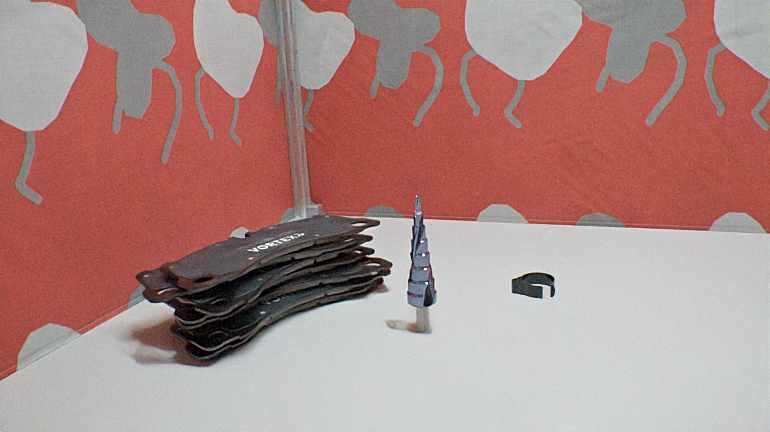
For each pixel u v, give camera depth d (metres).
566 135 0.706
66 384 0.404
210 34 0.648
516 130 0.727
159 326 0.503
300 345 0.456
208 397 0.385
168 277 0.459
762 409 0.322
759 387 0.345
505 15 0.692
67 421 0.356
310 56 0.800
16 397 0.384
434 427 0.341
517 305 0.506
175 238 0.611
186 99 0.617
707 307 0.469
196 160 0.639
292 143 0.828
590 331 0.447
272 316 0.483
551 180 0.728
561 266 0.592
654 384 0.365
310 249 0.512
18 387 0.399
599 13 0.652
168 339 0.476
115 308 0.530
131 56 0.534
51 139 0.453
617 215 0.709
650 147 0.673
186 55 0.611
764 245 0.607
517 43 0.697
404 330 0.473
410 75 0.757
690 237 0.654
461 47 0.723
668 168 0.672
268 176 0.784
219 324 0.459
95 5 0.486
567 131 0.704
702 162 0.655
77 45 0.471
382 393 0.382
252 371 0.419
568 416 0.340
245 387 0.397
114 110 0.519
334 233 0.521
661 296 0.500
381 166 0.807
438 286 0.562
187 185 0.626
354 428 0.345
